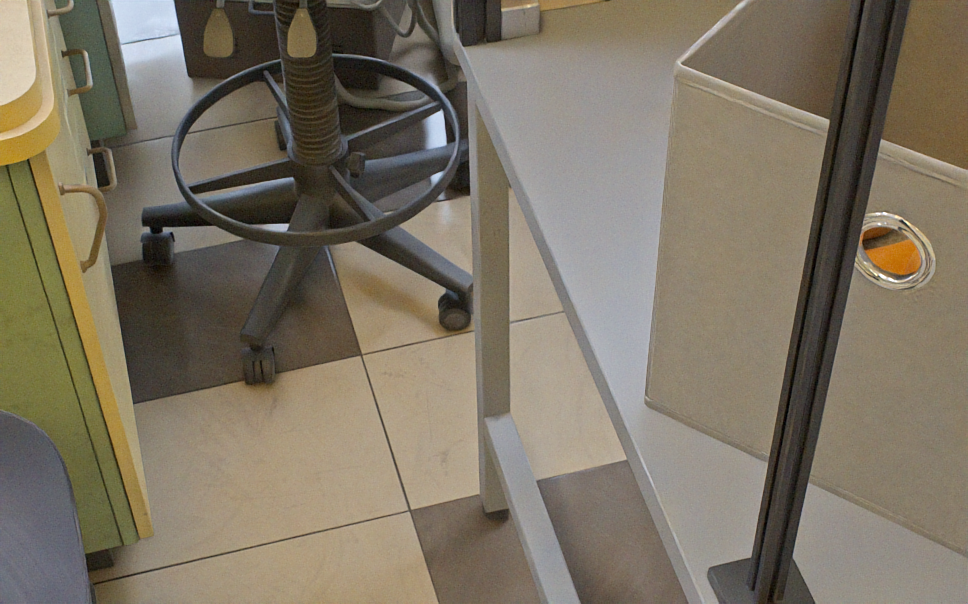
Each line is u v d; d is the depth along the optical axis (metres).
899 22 0.711
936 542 1.088
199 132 2.691
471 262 2.437
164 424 2.214
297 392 2.250
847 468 1.094
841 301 0.840
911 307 0.966
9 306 1.622
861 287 0.980
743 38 1.028
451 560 2.031
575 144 1.415
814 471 1.117
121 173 2.617
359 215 2.215
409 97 2.746
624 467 2.134
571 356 2.286
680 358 1.127
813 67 1.194
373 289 2.399
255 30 2.704
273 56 2.739
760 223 0.998
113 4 2.981
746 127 0.955
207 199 2.391
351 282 2.412
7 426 1.533
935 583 1.064
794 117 0.927
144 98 2.764
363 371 2.277
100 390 1.741
